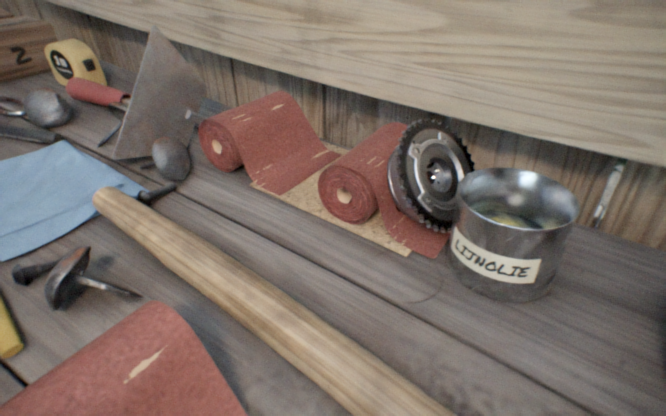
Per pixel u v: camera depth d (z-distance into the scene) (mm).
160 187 524
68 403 246
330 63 546
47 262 409
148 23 722
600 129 409
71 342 355
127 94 672
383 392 278
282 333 318
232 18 610
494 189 421
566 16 387
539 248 349
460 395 315
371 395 279
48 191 509
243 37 614
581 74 398
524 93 430
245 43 616
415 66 482
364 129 640
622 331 362
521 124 444
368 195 427
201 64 791
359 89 537
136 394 260
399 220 448
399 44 482
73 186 517
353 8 496
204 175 546
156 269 415
